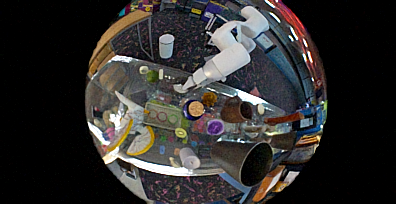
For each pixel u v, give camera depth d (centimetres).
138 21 47.3
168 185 86.2
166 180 89.7
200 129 75.0
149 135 33.0
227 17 240.9
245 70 234.1
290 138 47.5
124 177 47.4
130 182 49.1
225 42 24.3
